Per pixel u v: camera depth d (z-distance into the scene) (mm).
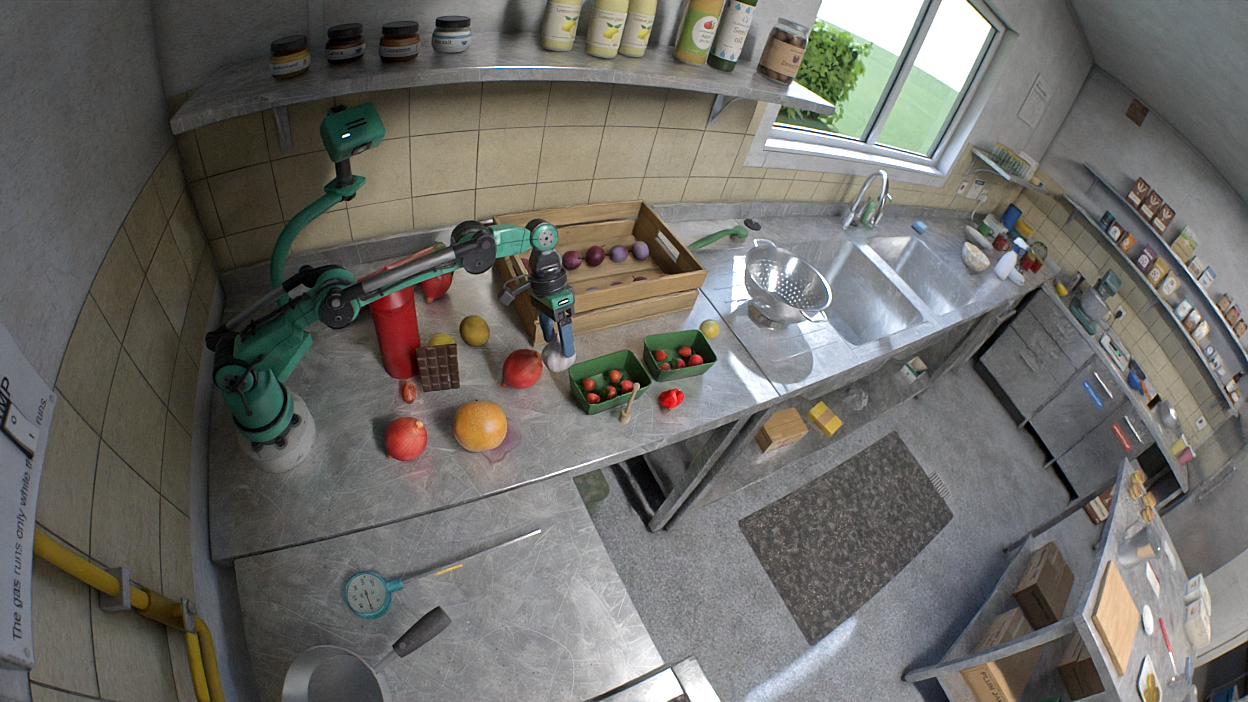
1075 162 2124
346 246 916
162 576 342
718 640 1419
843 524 1823
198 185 620
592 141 1038
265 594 494
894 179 1730
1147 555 748
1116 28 955
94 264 309
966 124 1699
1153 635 656
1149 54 865
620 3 613
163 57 406
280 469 616
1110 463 1877
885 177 1347
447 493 692
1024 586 1415
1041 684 1147
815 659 1410
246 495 578
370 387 777
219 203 676
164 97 456
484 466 739
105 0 198
